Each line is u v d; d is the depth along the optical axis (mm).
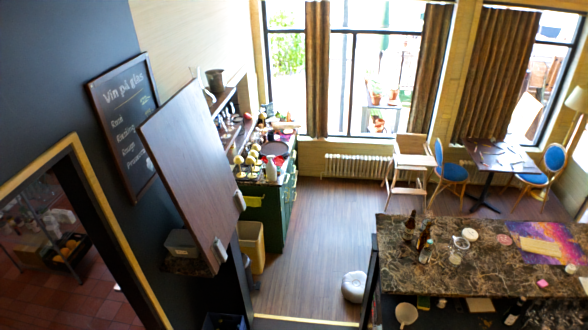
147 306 1661
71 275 2933
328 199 4016
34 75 923
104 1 1202
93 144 1220
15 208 3990
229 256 2085
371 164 4155
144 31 1501
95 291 2942
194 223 1549
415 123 3870
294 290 2948
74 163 1124
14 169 877
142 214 1589
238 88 3404
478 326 1602
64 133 1069
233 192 2040
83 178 1174
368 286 2198
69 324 2642
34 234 2822
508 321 1560
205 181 1698
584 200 3341
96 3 1159
